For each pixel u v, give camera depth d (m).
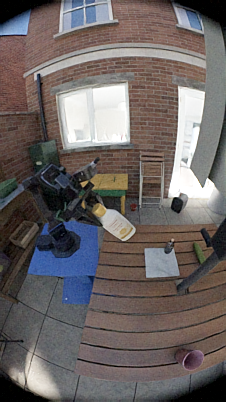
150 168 1.792
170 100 1.228
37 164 1.591
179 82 1.009
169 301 0.327
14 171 1.308
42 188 1.859
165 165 1.847
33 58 0.812
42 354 0.329
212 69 0.055
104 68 1.052
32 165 1.674
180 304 0.304
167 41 0.576
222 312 0.205
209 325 0.187
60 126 1.680
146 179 2.050
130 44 0.725
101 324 0.280
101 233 1.599
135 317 0.297
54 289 0.930
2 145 1.021
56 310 0.741
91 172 0.242
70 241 0.621
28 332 0.478
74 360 0.347
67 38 0.638
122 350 0.190
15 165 1.313
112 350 0.191
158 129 1.532
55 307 0.766
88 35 0.631
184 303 0.303
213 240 0.219
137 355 0.167
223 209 1.550
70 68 1.045
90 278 0.977
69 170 2.137
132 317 0.298
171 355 0.139
